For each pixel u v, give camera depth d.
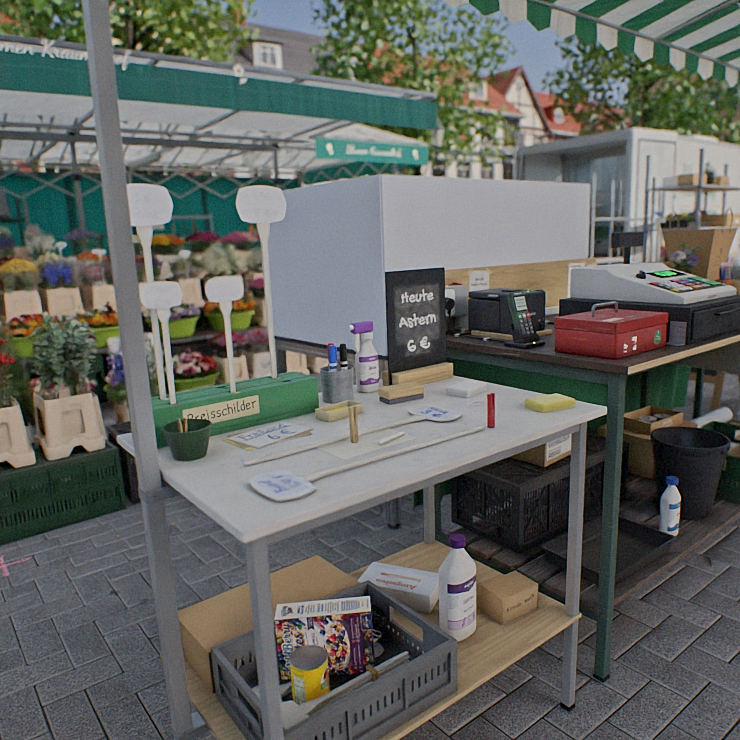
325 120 6.368
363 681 1.241
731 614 1.910
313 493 0.976
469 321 1.967
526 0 2.562
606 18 2.877
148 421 1.069
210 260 5.893
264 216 1.381
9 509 2.574
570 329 1.652
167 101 4.085
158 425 1.215
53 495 2.675
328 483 1.014
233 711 1.197
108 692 1.683
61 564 2.396
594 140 10.009
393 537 2.520
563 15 2.720
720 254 2.850
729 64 3.683
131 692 1.681
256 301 5.821
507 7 2.498
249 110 4.449
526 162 11.289
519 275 2.233
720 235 2.781
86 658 1.830
